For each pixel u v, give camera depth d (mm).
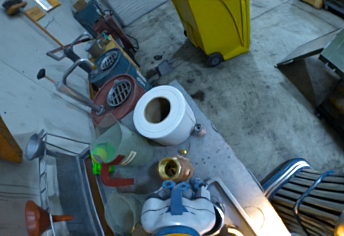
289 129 1020
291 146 961
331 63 587
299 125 990
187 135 401
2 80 347
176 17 2420
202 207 166
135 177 423
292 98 1102
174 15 2489
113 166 463
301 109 1029
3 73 359
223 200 305
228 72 1489
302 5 1460
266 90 1241
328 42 637
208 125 407
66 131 615
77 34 1518
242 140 1158
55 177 413
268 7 1698
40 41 716
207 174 352
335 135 796
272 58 1343
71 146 592
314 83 1044
